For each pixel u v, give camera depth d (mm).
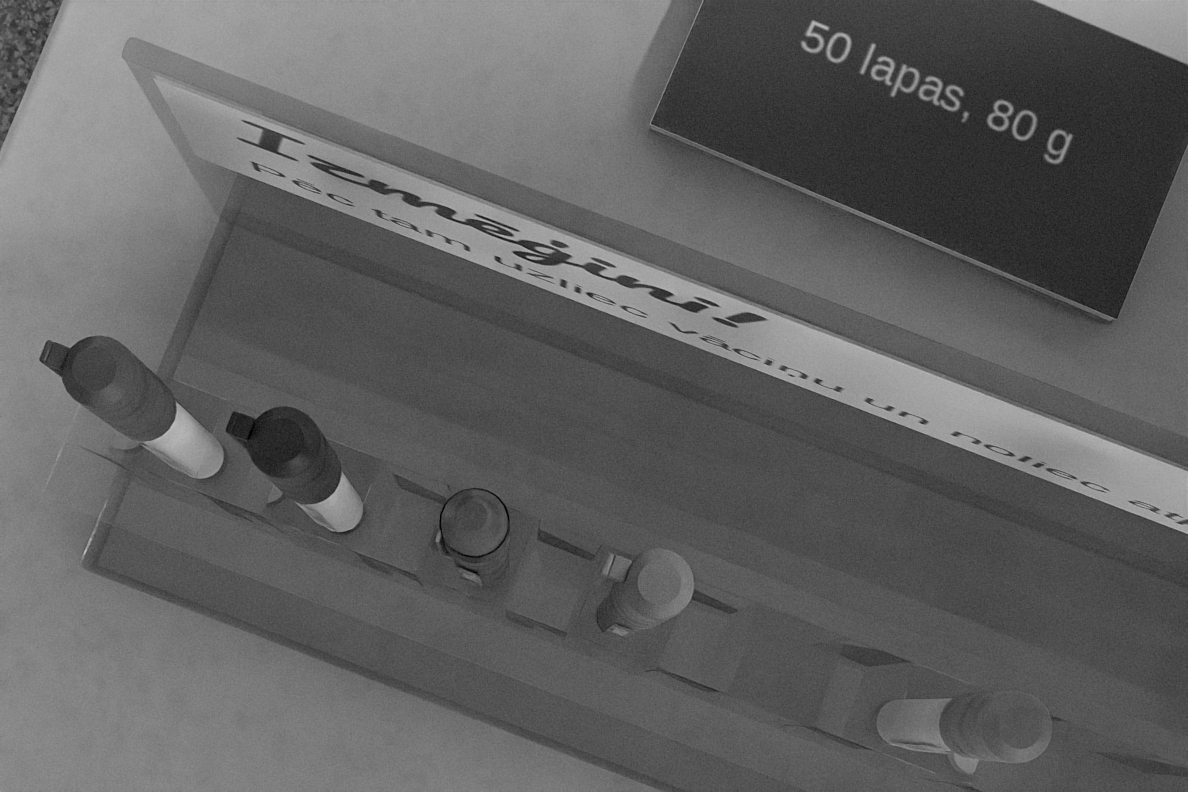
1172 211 566
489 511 406
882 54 561
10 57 1476
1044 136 560
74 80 562
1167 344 563
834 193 557
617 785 549
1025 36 562
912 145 559
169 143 561
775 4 562
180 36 564
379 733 549
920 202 558
